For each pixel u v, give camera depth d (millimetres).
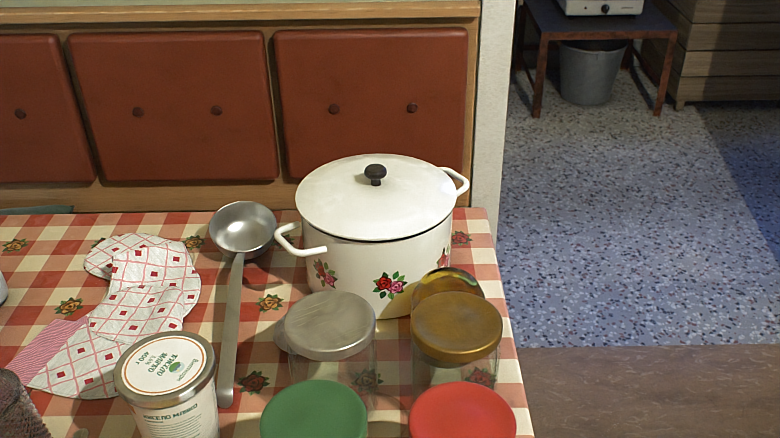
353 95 1357
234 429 686
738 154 2648
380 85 1346
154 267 882
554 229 2257
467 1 1299
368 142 1413
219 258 913
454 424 551
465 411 561
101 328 796
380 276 775
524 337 1853
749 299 1969
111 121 1379
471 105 1406
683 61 2829
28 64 1313
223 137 1402
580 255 2143
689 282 2033
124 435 682
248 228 939
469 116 1420
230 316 776
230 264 902
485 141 1478
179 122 1383
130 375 608
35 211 1417
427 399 573
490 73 1395
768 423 1614
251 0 1321
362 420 554
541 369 1759
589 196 2417
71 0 1317
